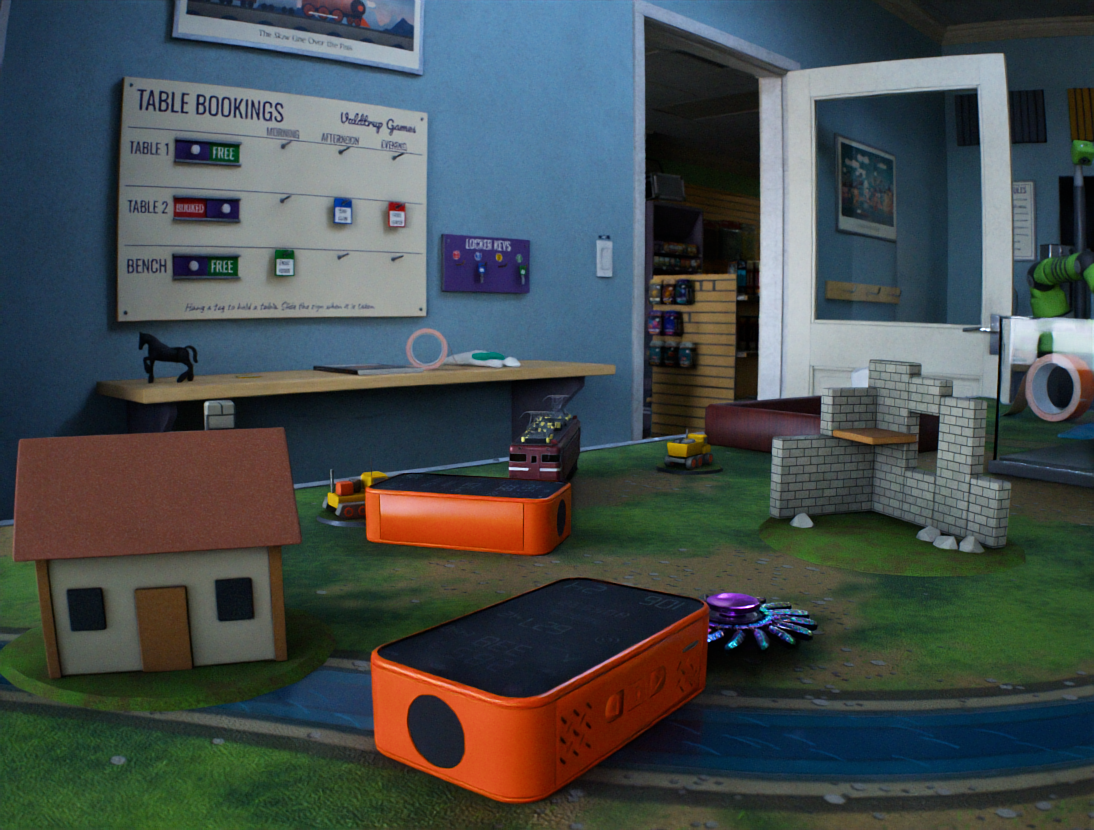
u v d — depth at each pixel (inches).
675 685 11.95
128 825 8.62
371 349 95.97
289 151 86.05
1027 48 171.80
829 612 16.15
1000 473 30.47
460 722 9.86
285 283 87.45
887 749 10.65
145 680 12.23
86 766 9.79
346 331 93.69
